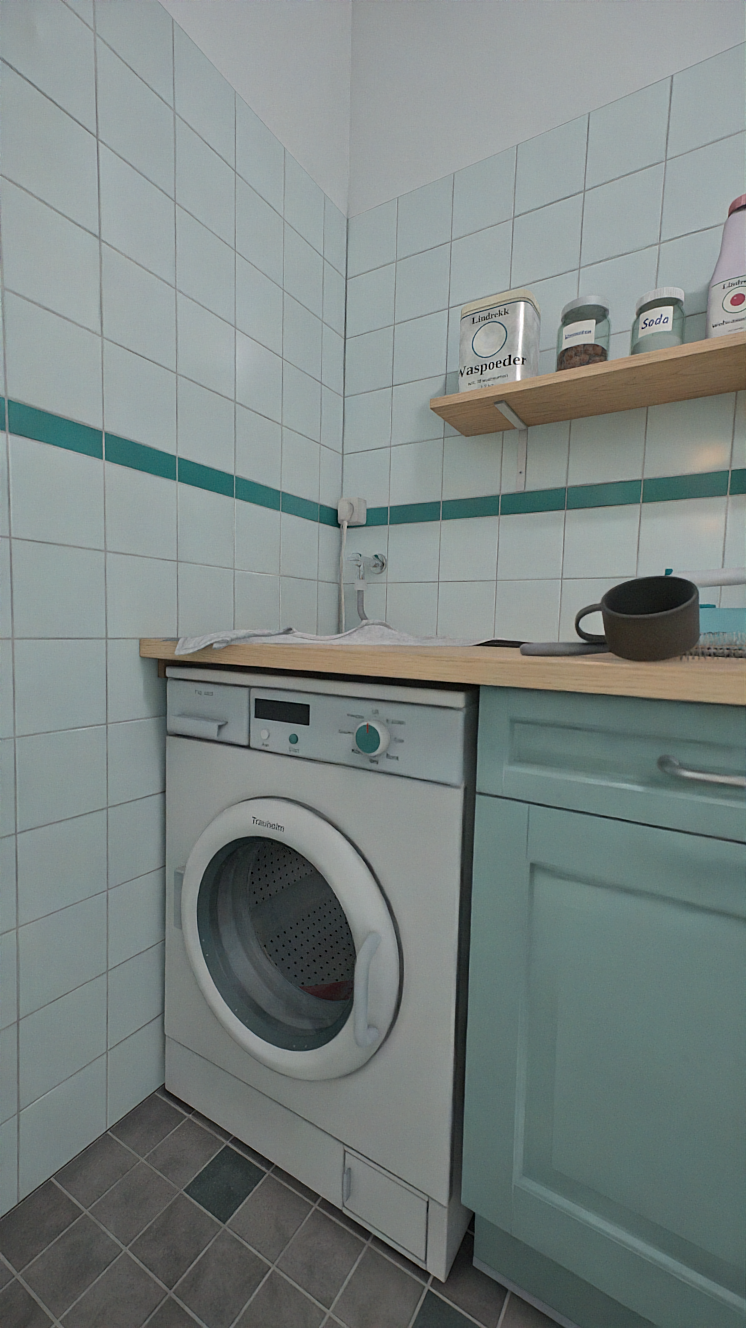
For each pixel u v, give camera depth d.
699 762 0.602
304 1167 0.932
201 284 1.104
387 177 1.427
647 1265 0.655
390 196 1.425
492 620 1.336
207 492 1.146
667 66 1.106
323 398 1.449
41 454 0.868
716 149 1.069
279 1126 0.958
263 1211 0.909
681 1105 0.628
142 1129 1.047
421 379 1.404
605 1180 0.675
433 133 1.358
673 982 0.626
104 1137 1.030
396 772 0.798
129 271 0.975
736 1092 0.600
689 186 1.093
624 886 0.650
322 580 1.493
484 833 0.731
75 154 0.889
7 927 0.869
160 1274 0.822
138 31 0.968
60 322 0.882
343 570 1.553
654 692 0.587
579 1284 0.763
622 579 1.184
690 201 1.093
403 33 1.387
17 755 0.865
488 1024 0.742
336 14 1.408
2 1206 0.894
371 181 1.451
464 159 1.322
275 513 1.321
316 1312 0.782
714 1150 0.614
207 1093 1.050
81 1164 0.980
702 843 0.603
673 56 1.100
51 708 0.904
